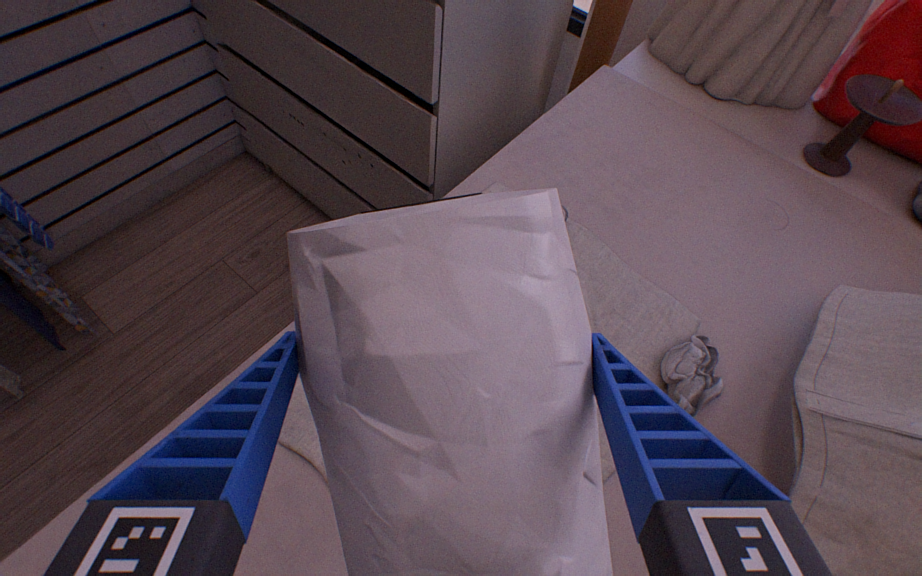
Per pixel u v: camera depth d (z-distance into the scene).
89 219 1.545
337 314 0.134
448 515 0.136
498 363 0.131
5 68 1.162
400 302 0.126
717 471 0.123
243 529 0.121
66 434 1.279
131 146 1.526
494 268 0.128
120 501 0.112
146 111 1.482
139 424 1.306
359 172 1.284
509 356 0.132
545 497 0.141
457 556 0.138
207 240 1.632
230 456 0.132
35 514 1.179
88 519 0.108
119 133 1.459
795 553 0.105
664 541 0.109
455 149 1.097
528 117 1.314
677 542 0.107
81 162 1.424
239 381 0.146
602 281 0.650
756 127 0.892
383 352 0.127
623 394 0.146
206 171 1.777
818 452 0.445
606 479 0.515
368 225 0.125
